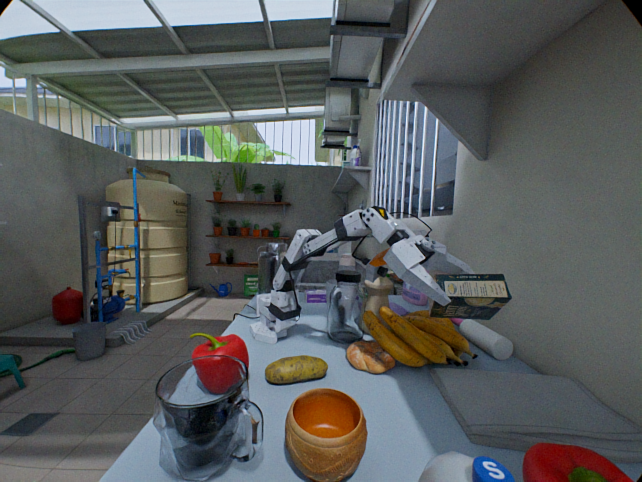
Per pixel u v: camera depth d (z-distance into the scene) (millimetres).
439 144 1025
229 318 2770
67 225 2602
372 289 581
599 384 388
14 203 2147
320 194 3630
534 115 517
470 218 717
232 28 2069
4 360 1449
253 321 649
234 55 2266
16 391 1513
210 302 3291
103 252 3055
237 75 2709
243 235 3511
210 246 3680
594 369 395
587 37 421
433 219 943
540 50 510
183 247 3206
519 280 539
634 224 352
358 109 2758
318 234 486
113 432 1243
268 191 3619
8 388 1536
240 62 2272
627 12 355
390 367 440
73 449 1149
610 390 374
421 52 524
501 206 598
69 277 2644
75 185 2672
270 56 2270
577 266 424
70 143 2605
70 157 2609
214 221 3648
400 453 282
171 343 2152
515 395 374
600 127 398
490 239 632
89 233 2856
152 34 2096
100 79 2647
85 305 2058
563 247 448
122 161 3302
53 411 1368
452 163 919
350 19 1268
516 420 324
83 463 1086
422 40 491
